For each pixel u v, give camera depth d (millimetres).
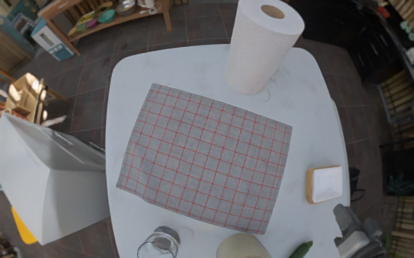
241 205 350
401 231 616
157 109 405
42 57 1434
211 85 421
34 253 792
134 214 345
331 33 1178
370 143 1111
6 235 752
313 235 321
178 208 350
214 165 373
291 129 392
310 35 1288
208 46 454
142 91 420
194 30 1385
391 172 865
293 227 332
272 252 317
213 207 349
